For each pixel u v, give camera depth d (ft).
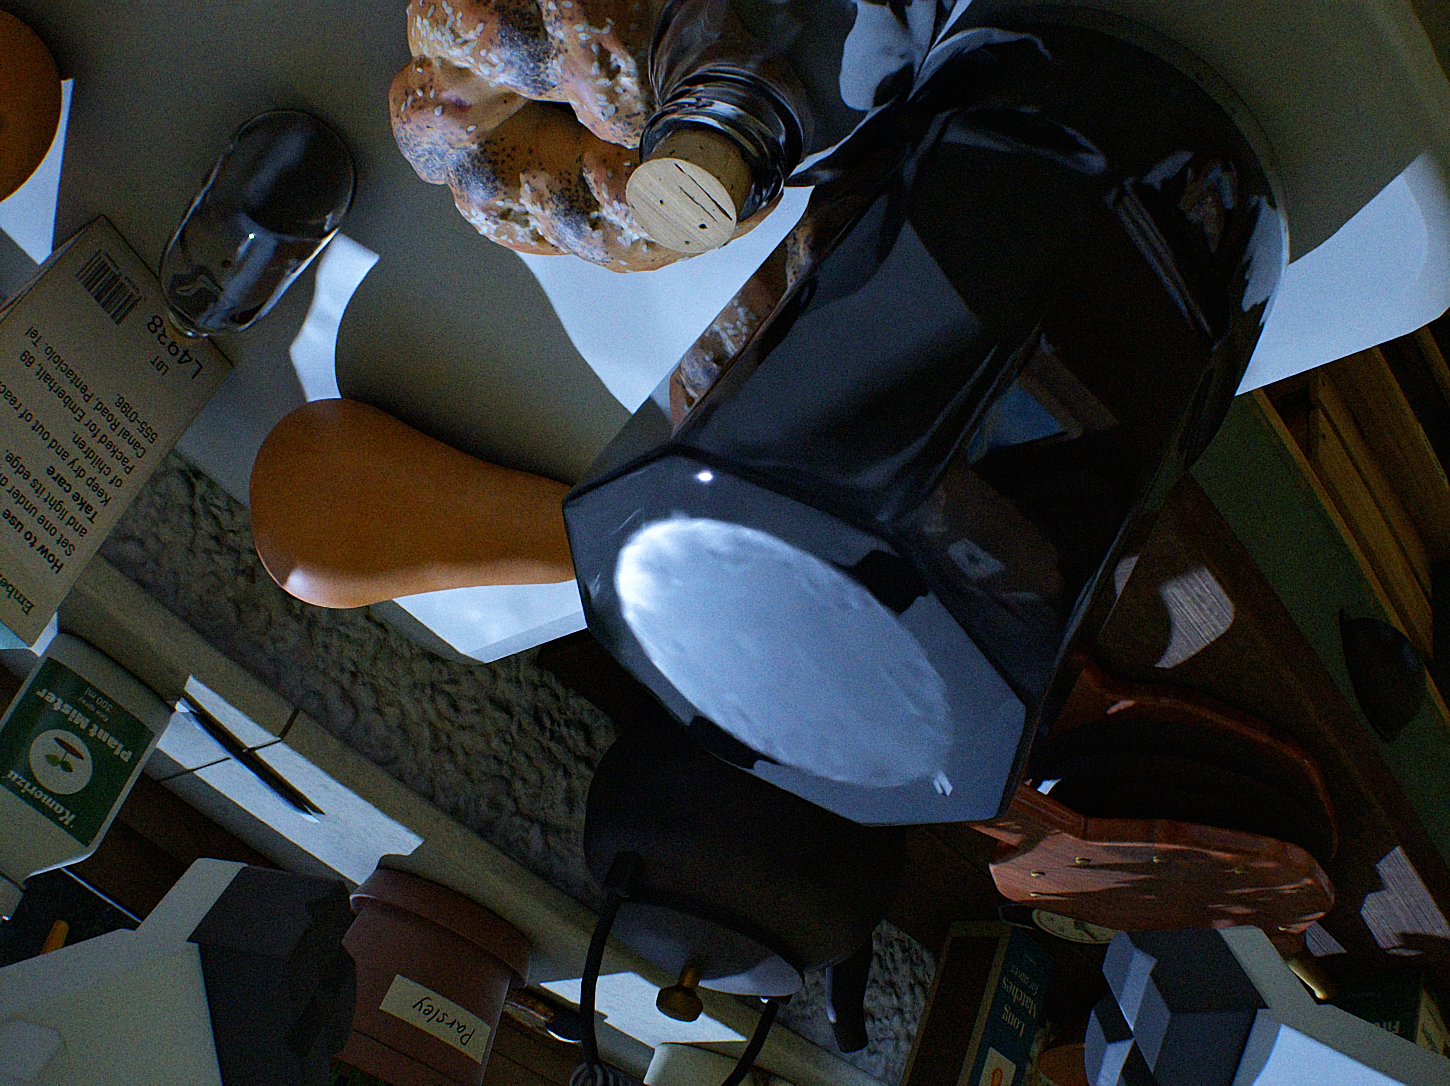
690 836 1.663
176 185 1.092
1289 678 1.441
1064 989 2.541
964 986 2.267
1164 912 1.731
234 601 1.819
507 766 2.081
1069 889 1.670
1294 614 1.687
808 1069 2.247
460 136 0.813
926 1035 2.242
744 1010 2.174
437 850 1.872
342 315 1.171
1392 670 1.800
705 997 2.124
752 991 1.777
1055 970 2.465
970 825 1.447
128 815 2.255
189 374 1.259
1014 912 2.283
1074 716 1.607
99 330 1.162
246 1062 0.300
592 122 0.779
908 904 2.419
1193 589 1.377
